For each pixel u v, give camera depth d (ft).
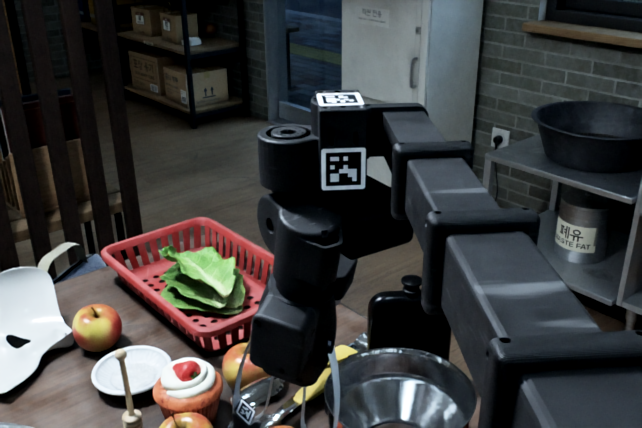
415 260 8.601
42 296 3.062
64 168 6.099
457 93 9.396
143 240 3.523
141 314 3.195
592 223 7.432
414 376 2.435
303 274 1.597
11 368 2.824
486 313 0.833
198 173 11.376
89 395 2.679
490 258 0.948
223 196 10.494
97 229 6.509
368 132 1.643
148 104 15.191
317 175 1.588
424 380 2.422
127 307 3.251
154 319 3.156
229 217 9.807
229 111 13.953
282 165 1.554
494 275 0.906
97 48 17.952
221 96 14.048
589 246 7.547
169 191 10.694
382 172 10.084
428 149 1.326
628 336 0.730
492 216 1.022
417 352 2.398
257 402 2.343
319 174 1.567
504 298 0.855
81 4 16.056
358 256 1.616
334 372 1.850
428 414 2.374
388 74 9.354
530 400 0.680
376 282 8.122
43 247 6.208
